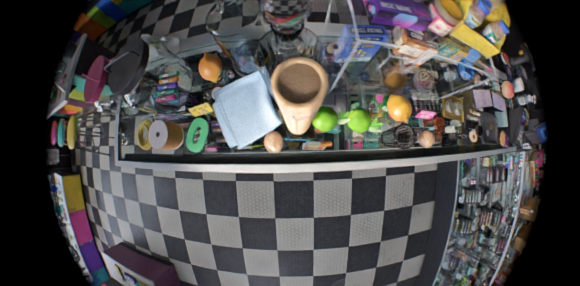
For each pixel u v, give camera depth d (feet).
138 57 0.777
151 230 4.420
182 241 4.414
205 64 1.208
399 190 4.458
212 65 1.232
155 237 4.411
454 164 3.690
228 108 1.389
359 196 4.459
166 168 1.390
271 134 1.288
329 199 4.460
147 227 4.423
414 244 4.388
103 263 4.246
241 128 1.383
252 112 1.387
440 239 3.795
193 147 1.373
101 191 4.461
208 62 1.209
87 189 4.458
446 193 3.926
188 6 4.700
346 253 4.400
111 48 4.697
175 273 4.266
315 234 4.427
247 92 1.393
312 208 4.453
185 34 4.648
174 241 4.412
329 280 4.366
